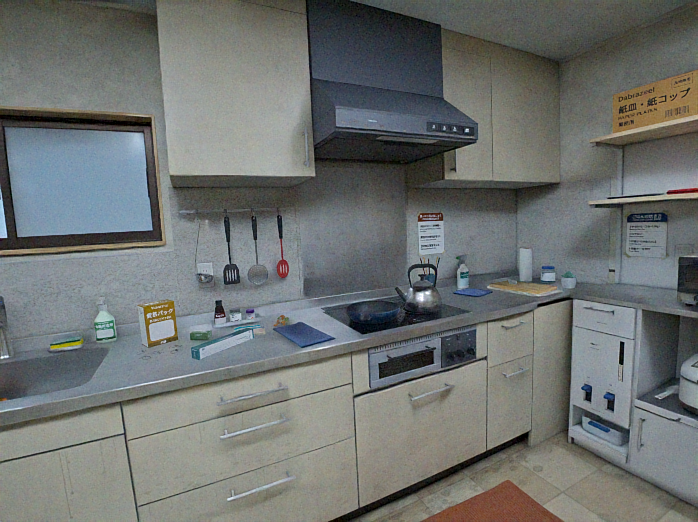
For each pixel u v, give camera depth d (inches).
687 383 54.84
